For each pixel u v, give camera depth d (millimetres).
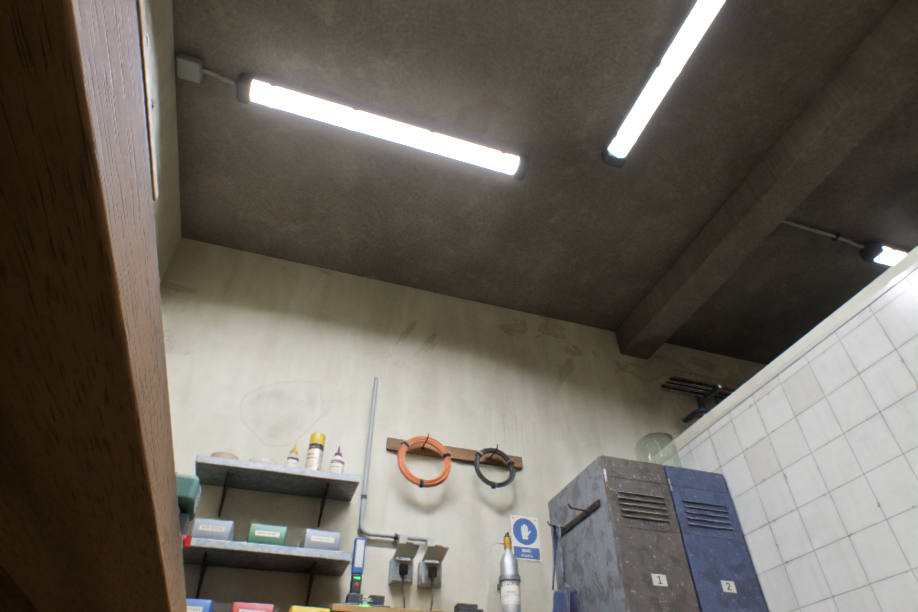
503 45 2295
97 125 176
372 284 3266
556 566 2539
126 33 182
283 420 2574
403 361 2997
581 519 2406
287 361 2771
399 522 2455
